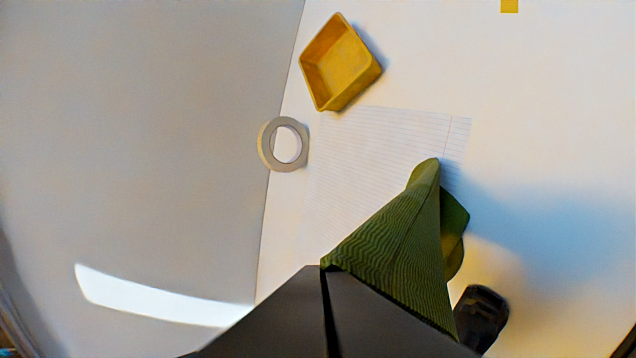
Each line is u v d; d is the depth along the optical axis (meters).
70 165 0.283
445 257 0.229
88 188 0.321
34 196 0.238
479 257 0.222
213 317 0.631
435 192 0.175
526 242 0.179
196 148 0.459
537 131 0.167
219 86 0.444
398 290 0.090
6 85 0.147
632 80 0.073
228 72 0.444
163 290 0.495
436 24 0.242
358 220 0.373
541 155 0.166
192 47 0.372
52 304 0.284
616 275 0.094
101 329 0.384
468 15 0.204
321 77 0.425
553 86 0.145
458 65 0.230
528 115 0.173
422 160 0.283
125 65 0.300
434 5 0.238
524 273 0.178
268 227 0.619
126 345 0.441
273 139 0.581
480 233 0.223
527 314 0.167
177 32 0.339
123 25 0.265
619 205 0.098
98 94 0.285
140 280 0.445
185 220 0.492
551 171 0.158
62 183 0.278
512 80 0.181
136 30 0.286
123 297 0.420
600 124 0.110
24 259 0.231
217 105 0.457
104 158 0.331
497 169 0.207
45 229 0.264
